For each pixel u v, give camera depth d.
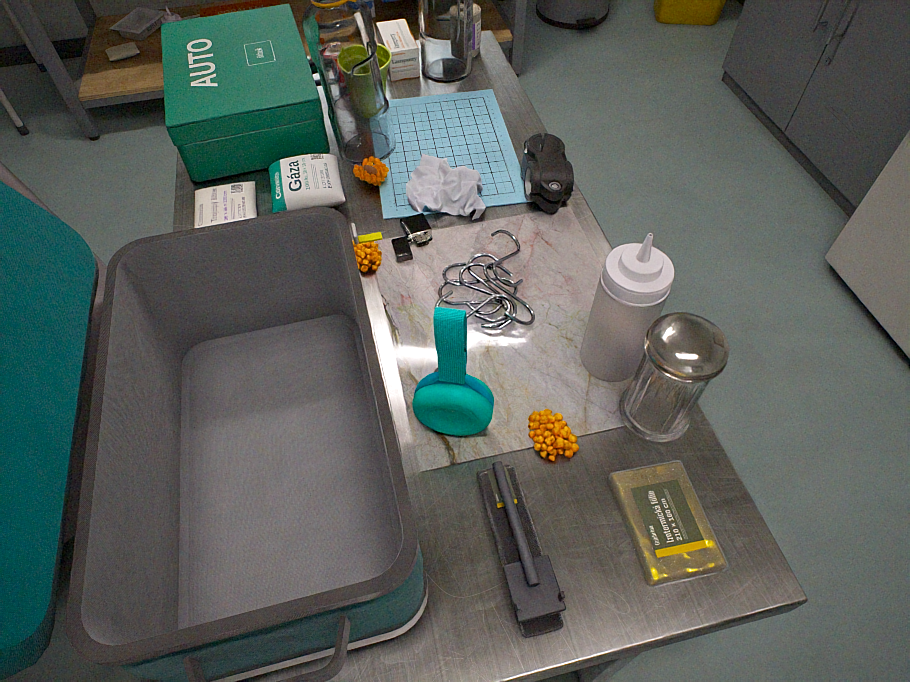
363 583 0.413
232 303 0.709
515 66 2.516
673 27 2.787
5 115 2.474
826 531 1.399
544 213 0.883
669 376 0.566
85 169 2.253
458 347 0.554
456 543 0.603
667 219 2.029
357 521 0.610
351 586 0.412
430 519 0.618
